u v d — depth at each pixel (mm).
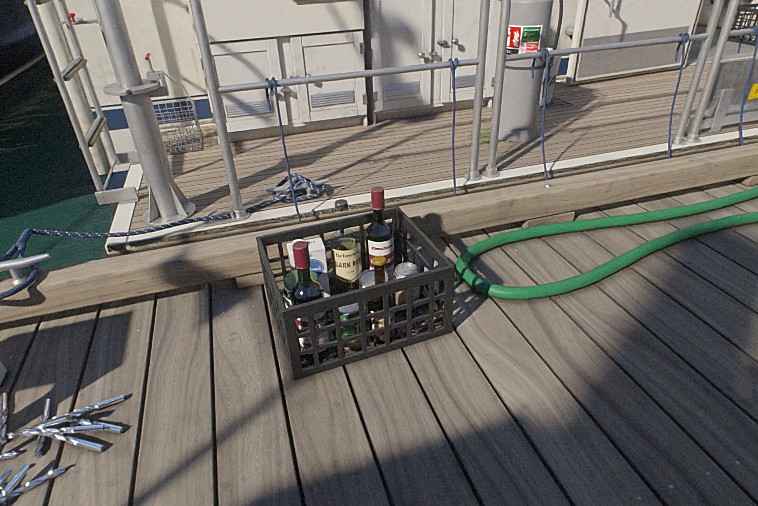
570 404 1028
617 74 3194
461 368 1125
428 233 1513
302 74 2354
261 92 2346
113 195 1910
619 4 2944
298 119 2475
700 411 1001
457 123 2590
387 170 2101
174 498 885
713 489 861
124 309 1358
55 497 896
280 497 880
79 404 1079
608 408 1015
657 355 1136
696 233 1537
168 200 1768
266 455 953
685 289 1337
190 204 1876
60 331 1289
